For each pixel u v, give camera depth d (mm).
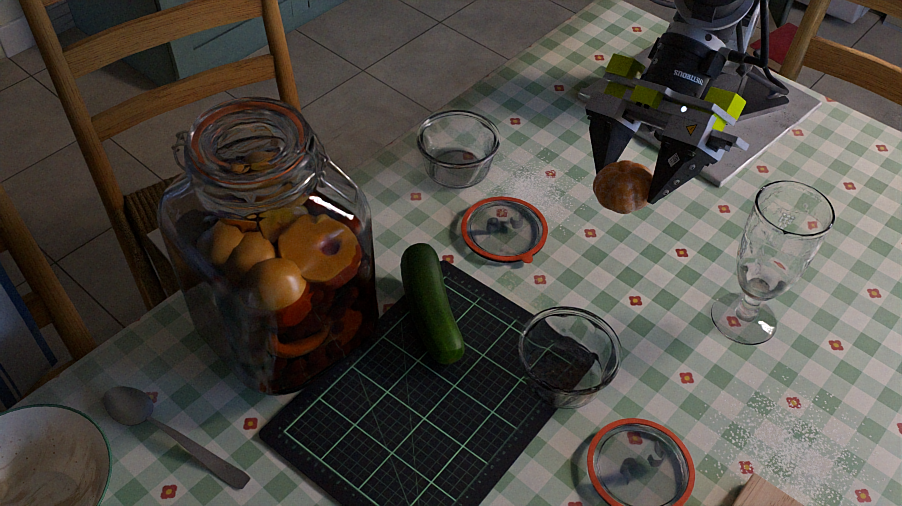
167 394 896
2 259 1993
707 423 889
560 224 1067
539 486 839
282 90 1545
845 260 1039
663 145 802
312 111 2361
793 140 1180
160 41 1390
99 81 2424
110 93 2391
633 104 847
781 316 981
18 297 967
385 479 836
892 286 1014
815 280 1018
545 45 1309
